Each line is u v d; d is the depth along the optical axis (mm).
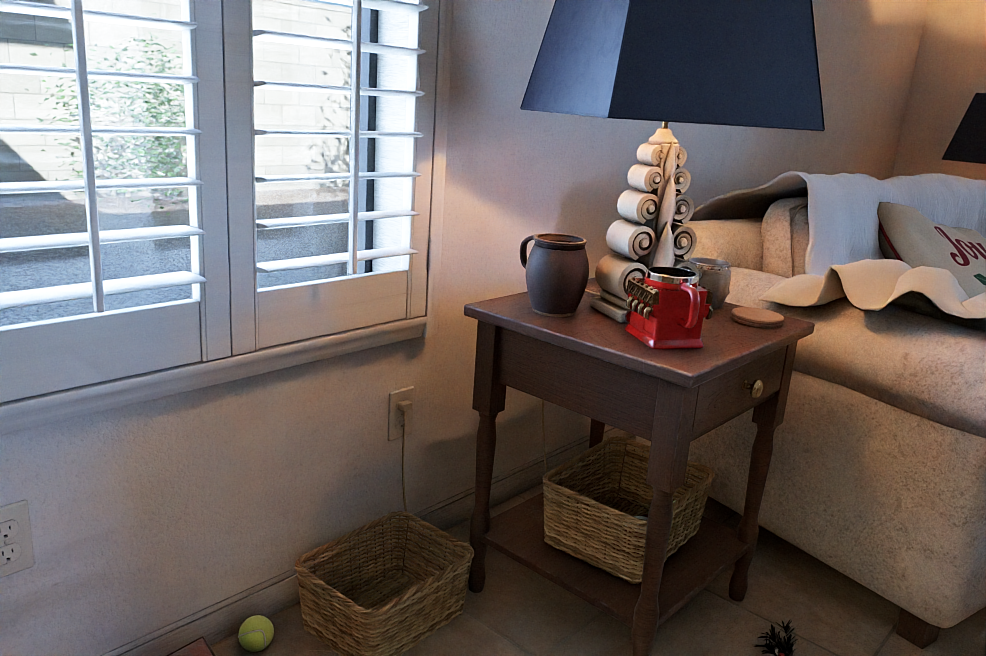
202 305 1263
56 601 1240
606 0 1266
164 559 1366
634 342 1347
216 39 1177
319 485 1590
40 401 1110
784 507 1801
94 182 1054
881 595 1635
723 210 2252
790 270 1993
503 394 1570
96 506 1252
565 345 1363
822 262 1931
